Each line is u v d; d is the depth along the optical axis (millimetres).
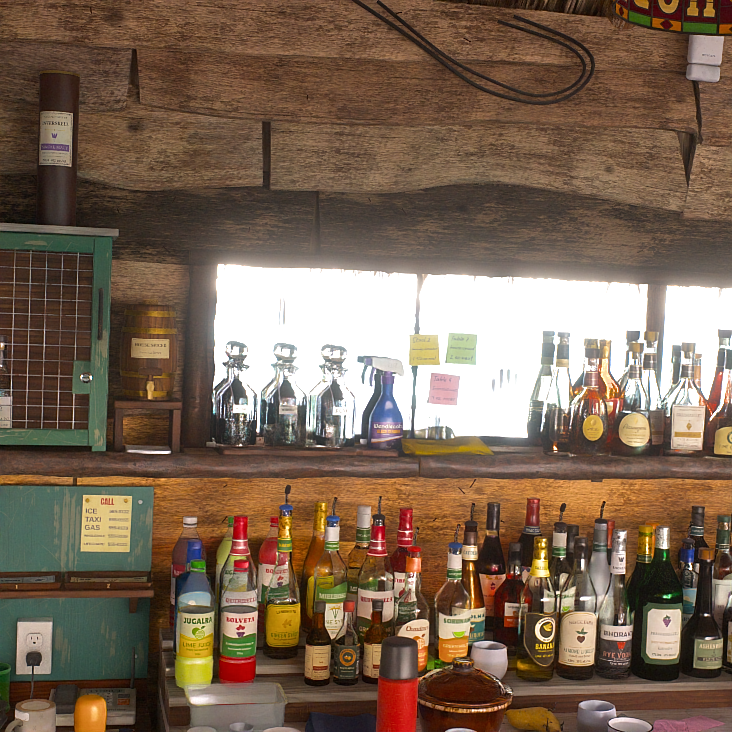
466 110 3084
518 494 3170
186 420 2935
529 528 3088
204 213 2982
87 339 2890
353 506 3078
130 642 2933
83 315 2885
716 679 2936
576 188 3162
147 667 2946
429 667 2889
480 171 3104
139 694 2944
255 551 3041
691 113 3221
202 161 2943
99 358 2679
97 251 2665
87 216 2919
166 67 2925
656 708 2894
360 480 3077
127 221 2942
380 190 3044
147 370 2770
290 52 2969
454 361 3075
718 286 3226
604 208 3207
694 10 2198
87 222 2919
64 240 2649
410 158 3060
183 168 2933
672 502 3268
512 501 3168
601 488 3223
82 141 2886
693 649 2938
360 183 3031
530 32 3071
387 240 3085
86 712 1305
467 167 3093
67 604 2896
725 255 3288
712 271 3284
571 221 3186
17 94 2834
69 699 2768
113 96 2886
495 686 2533
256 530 3024
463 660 2571
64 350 2880
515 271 3092
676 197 3218
